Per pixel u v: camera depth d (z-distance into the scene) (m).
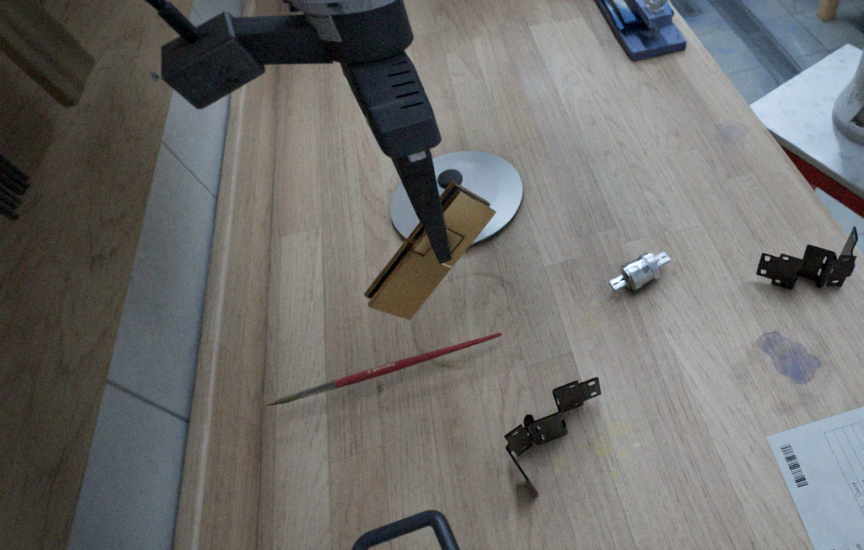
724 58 2.267
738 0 2.532
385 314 0.547
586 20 0.852
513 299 0.554
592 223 0.610
